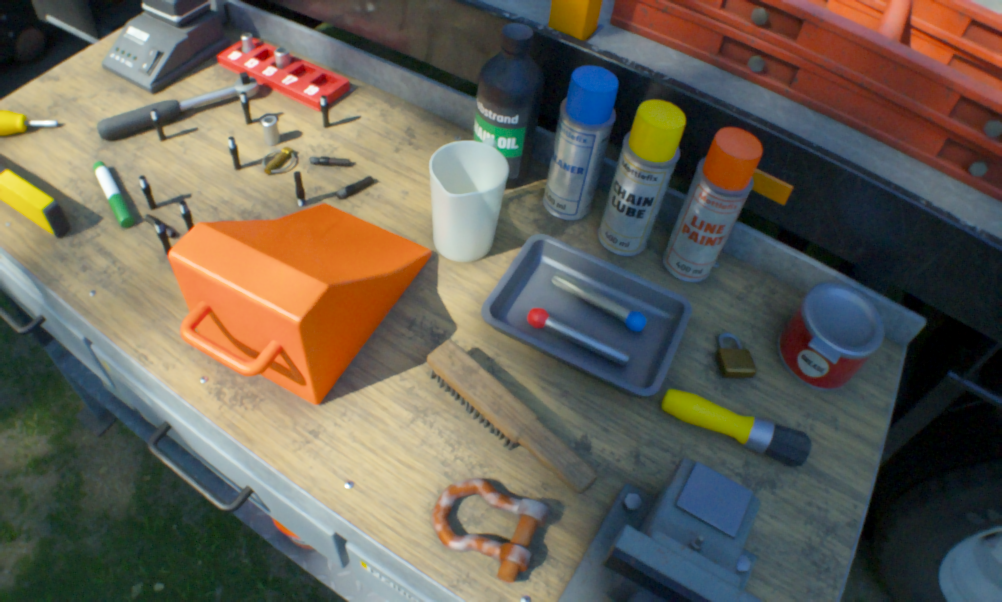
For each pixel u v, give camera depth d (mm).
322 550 774
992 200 735
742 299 840
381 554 638
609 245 865
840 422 737
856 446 718
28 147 923
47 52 2330
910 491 1101
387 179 924
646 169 756
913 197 701
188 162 921
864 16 911
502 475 675
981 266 693
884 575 1253
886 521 1168
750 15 785
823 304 749
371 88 1051
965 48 845
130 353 725
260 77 1029
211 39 1073
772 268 858
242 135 963
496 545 608
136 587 1277
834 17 726
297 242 718
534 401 730
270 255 636
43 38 2256
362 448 681
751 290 851
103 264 799
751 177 752
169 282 790
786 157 759
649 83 801
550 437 660
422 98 1014
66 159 911
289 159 937
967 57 859
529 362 760
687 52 852
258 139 959
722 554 548
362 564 695
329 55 1062
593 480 638
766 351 792
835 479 691
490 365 754
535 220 897
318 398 696
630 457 696
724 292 845
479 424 708
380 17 966
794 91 805
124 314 756
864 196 731
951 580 1178
